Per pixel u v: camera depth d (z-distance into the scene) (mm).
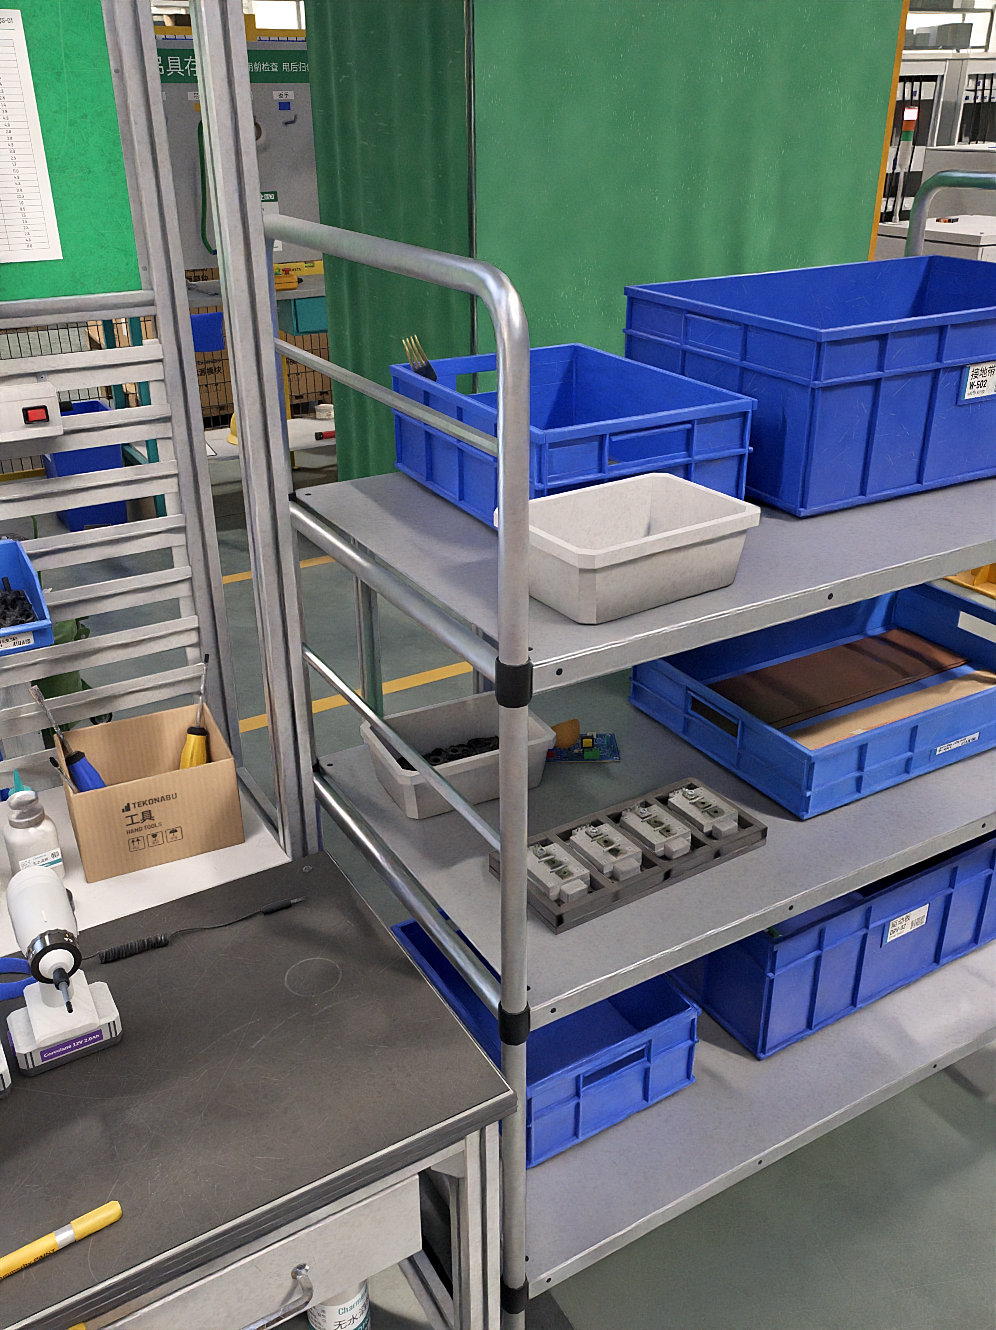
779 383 1426
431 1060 1198
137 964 1334
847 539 1384
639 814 1540
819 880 1478
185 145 4788
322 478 5481
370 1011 1262
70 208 1385
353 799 1655
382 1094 1158
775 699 1872
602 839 1489
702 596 1235
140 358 1476
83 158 1372
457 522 1452
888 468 1483
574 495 1280
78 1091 1167
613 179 1922
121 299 1440
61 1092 1167
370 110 2039
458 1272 1290
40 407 1387
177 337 1496
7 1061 1205
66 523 4857
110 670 3686
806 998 1798
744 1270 1812
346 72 2102
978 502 1500
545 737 1638
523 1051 1296
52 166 1359
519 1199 1393
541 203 1870
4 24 1285
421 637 3887
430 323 2018
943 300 1894
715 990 1854
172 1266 1012
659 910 1427
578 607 1159
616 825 1538
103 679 3630
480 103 1760
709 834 1535
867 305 1867
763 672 1959
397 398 1173
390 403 1184
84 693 1605
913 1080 1787
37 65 1316
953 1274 1807
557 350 1678
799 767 1577
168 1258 1006
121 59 1348
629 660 1155
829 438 1415
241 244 1187
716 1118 1695
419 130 1907
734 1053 1807
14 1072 1191
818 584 1261
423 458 1560
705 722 1737
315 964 1330
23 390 1372
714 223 2047
